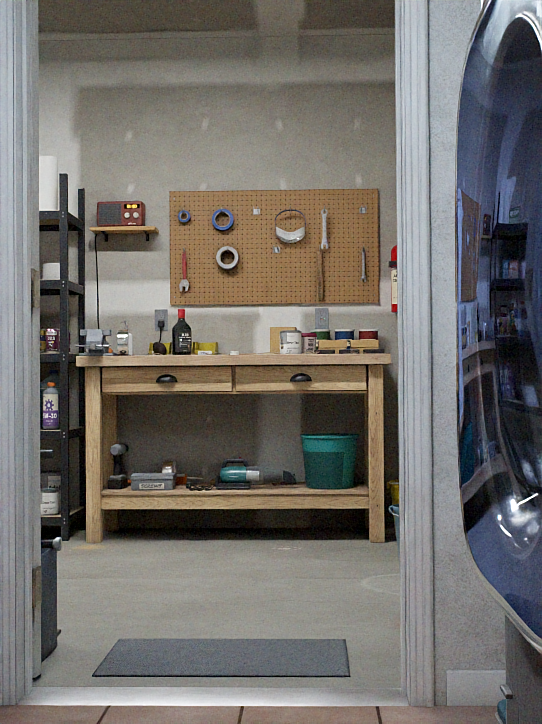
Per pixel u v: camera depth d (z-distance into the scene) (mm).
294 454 5953
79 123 6021
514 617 937
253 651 3223
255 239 5955
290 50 5984
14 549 2731
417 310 2700
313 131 5974
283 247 5949
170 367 5438
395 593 4105
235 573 4555
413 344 2702
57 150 6022
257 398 5965
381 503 5381
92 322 6003
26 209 2811
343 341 5669
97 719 2603
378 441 5386
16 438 2743
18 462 2753
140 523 5978
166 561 4870
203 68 6000
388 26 5838
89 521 5431
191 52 6003
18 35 2786
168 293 5990
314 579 4405
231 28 5852
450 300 2709
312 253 5943
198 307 5983
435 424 2706
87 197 6013
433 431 2706
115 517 5876
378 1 5450
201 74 6000
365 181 5961
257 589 4203
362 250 5934
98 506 5430
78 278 5982
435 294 2711
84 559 4942
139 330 5993
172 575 4519
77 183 6015
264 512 5954
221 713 2642
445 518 2702
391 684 2882
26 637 2795
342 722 2565
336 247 5939
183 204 5971
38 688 2849
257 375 5423
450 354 2707
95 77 6021
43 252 6016
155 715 2630
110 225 5874
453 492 2702
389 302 5946
